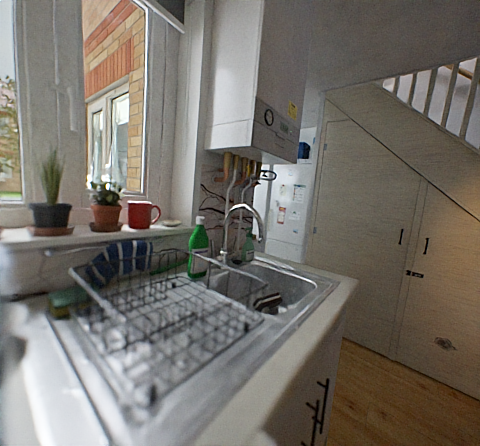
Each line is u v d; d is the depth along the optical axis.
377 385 1.478
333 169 1.962
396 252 1.690
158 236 0.785
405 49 1.372
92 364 0.374
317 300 0.684
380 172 1.735
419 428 1.227
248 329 0.506
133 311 0.542
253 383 0.361
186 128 0.886
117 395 0.326
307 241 2.133
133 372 0.367
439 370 1.565
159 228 0.801
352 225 1.882
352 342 1.909
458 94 2.082
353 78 1.720
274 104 0.832
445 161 1.495
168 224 0.839
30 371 0.346
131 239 0.716
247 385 0.356
